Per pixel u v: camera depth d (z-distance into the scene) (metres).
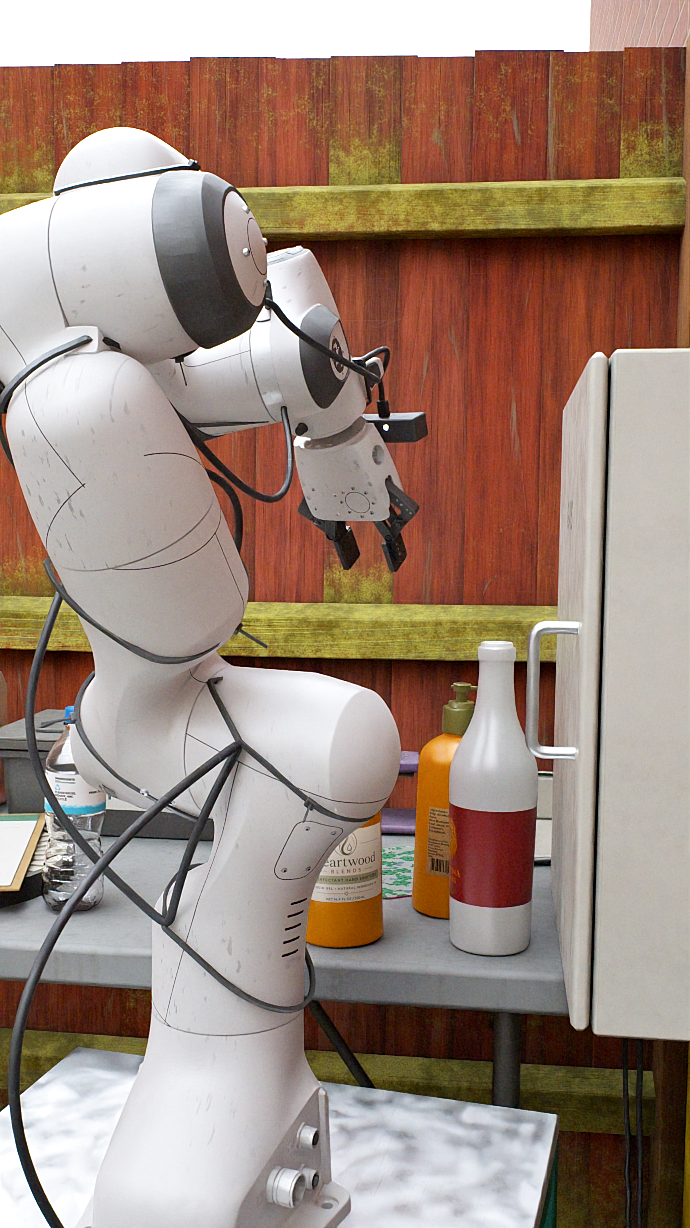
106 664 0.777
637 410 0.886
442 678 1.779
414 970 1.075
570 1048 1.794
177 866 1.377
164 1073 0.834
